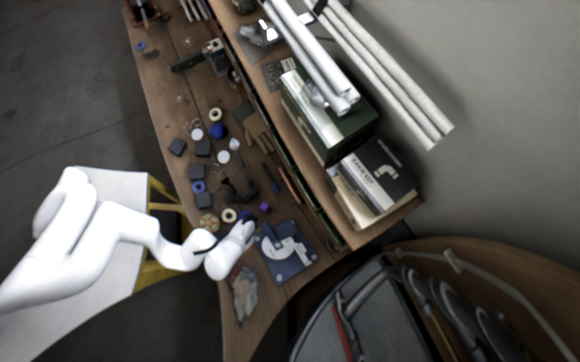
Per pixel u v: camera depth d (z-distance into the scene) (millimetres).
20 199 1953
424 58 527
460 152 508
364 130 714
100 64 2736
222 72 1594
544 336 474
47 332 989
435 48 493
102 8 3208
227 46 1244
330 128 680
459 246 539
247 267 987
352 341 927
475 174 479
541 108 332
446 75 491
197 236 762
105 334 1570
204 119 1436
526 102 347
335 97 503
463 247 529
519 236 457
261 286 957
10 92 2515
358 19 674
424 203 684
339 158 774
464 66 447
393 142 738
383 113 732
